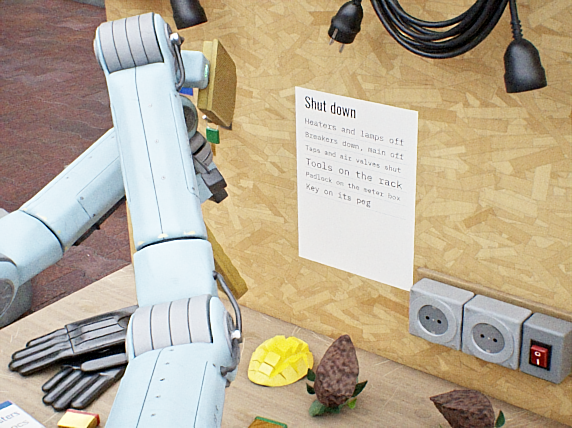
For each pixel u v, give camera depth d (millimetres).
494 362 1485
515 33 1265
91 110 5502
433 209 1524
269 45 1600
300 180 1660
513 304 1486
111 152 1365
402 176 1535
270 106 1643
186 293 1101
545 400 1527
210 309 1068
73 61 6335
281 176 1683
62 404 1578
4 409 1548
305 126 1614
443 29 1407
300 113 1610
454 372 1612
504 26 1351
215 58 1342
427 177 1510
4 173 4735
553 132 1364
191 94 1737
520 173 1415
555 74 1333
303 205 1676
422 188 1522
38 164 4825
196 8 1571
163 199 1135
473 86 1410
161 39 1186
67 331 1733
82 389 1613
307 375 1551
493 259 1492
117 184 1358
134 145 1154
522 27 1337
